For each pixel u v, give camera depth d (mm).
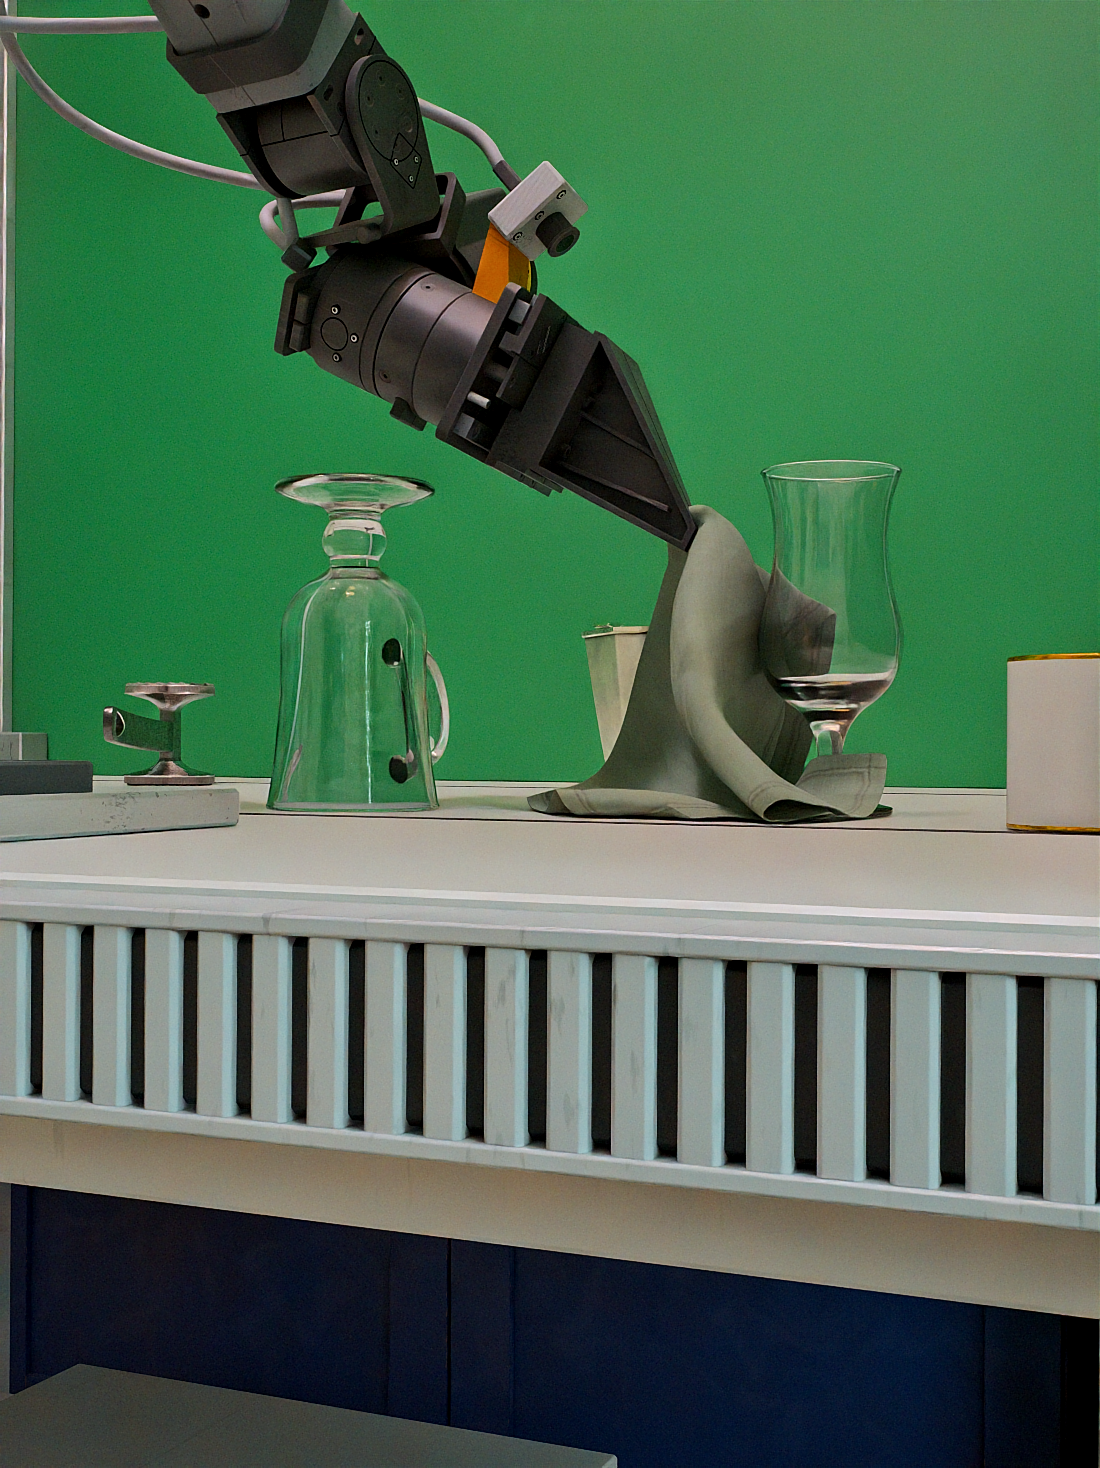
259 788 1177
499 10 1433
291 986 359
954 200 1291
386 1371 1710
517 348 780
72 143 1594
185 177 1547
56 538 1598
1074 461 1257
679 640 765
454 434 795
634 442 807
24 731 1610
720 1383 1576
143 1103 375
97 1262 1846
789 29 1340
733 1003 323
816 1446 1541
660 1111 328
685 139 1371
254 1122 358
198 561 1540
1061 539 1261
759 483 1346
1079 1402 1523
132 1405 994
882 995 313
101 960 373
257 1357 1768
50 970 378
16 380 1616
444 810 817
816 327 1330
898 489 1305
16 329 1617
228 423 1529
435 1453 929
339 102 795
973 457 1285
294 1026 359
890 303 1309
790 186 1339
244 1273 1774
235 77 780
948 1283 345
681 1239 366
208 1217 1792
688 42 1371
